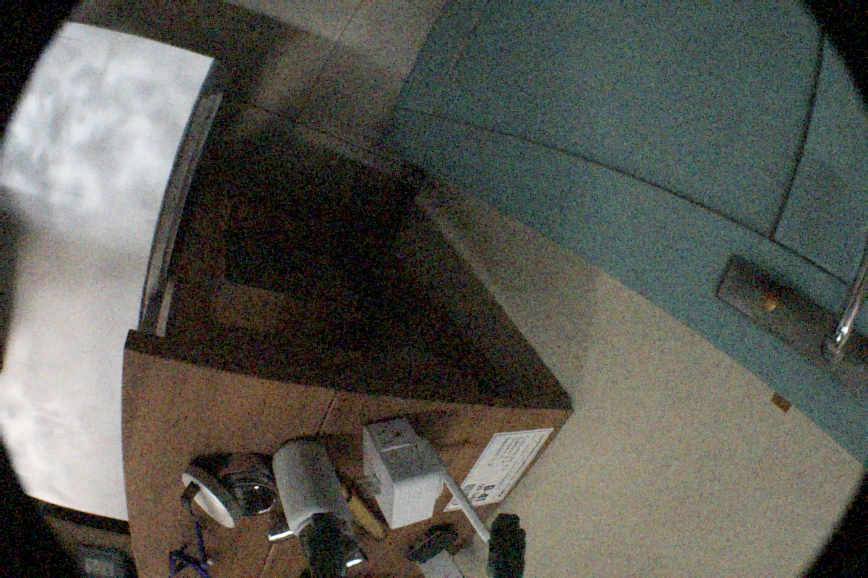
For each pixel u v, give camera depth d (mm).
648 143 402
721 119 327
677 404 411
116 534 958
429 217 921
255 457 304
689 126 359
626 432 454
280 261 781
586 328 543
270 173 924
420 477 301
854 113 192
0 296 190
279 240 858
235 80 776
